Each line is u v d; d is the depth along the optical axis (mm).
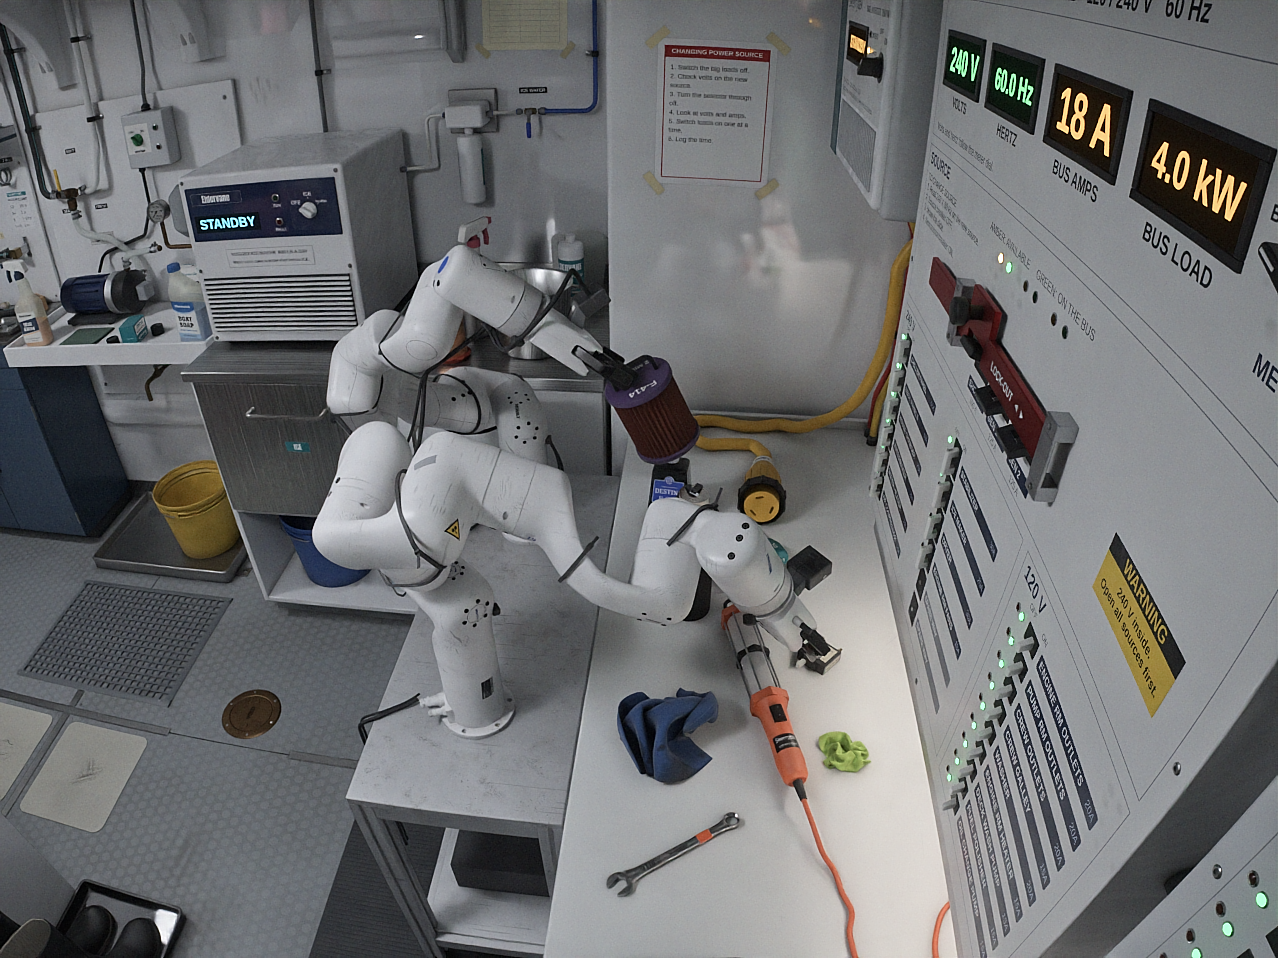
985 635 691
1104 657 469
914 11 858
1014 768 593
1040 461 556
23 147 2089
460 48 1898
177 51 1923
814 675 1155
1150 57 401
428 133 1997
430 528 780
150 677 2180
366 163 1816
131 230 2240
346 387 1204
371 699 2168
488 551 1642
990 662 673
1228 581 343
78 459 2564
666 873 899
